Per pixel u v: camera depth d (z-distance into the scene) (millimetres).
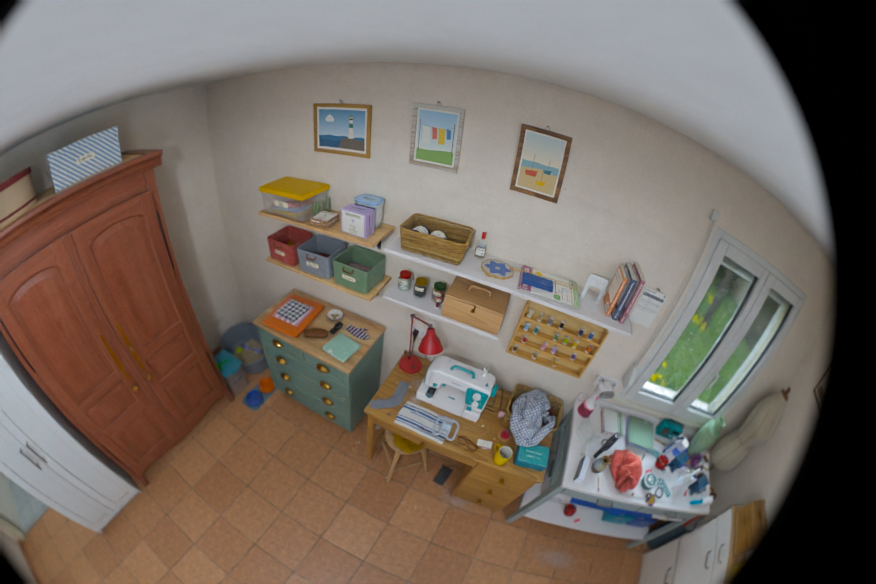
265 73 1522
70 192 869
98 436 1239
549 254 1316
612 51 257
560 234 1242
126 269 1308
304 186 1682
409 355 1968
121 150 1433
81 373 1126
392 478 2025
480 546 1556
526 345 1562
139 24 198
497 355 1764
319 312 2146
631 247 1074
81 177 997
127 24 180
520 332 1598
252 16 313
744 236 665
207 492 1756
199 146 1993
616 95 626
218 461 1986
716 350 941
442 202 1468
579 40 274
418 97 1242
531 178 1185
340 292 2165
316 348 1898
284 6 288
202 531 1492
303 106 1540
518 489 1438
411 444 1759
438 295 1596
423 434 1583
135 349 1465
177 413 1870
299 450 2168
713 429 923
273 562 1418
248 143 1880
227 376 2323
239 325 2967
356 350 1898
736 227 685
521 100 1035
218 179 2232
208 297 2601
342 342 1923
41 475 777
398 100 1293
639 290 970
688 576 488
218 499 1730
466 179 1347
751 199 575
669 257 976
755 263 646
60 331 982
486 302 1438
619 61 288
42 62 131
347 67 1303
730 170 609
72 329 1052
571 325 1413
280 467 2031
